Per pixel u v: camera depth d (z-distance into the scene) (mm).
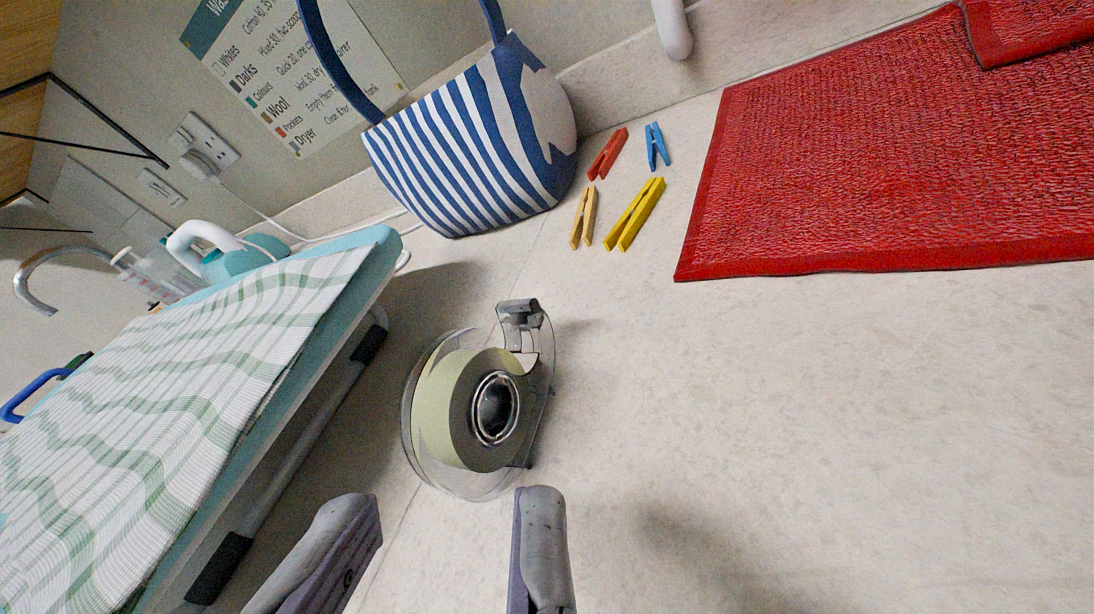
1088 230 132
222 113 598
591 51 369
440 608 161
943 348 135
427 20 393
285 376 190
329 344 227
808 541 119
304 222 747
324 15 421
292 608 69
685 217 250
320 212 702
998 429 115
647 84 362
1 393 1107
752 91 305
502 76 279
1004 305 134
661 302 212
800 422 141
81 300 1244
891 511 114
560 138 330
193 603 218
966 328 135
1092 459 102
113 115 691
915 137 194
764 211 214
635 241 259
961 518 107
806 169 220
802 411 143
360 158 582
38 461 308
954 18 241
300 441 277
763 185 228
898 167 182
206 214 881
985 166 167
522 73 290
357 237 295
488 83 278
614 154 350
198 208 870
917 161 180
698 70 340
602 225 292
